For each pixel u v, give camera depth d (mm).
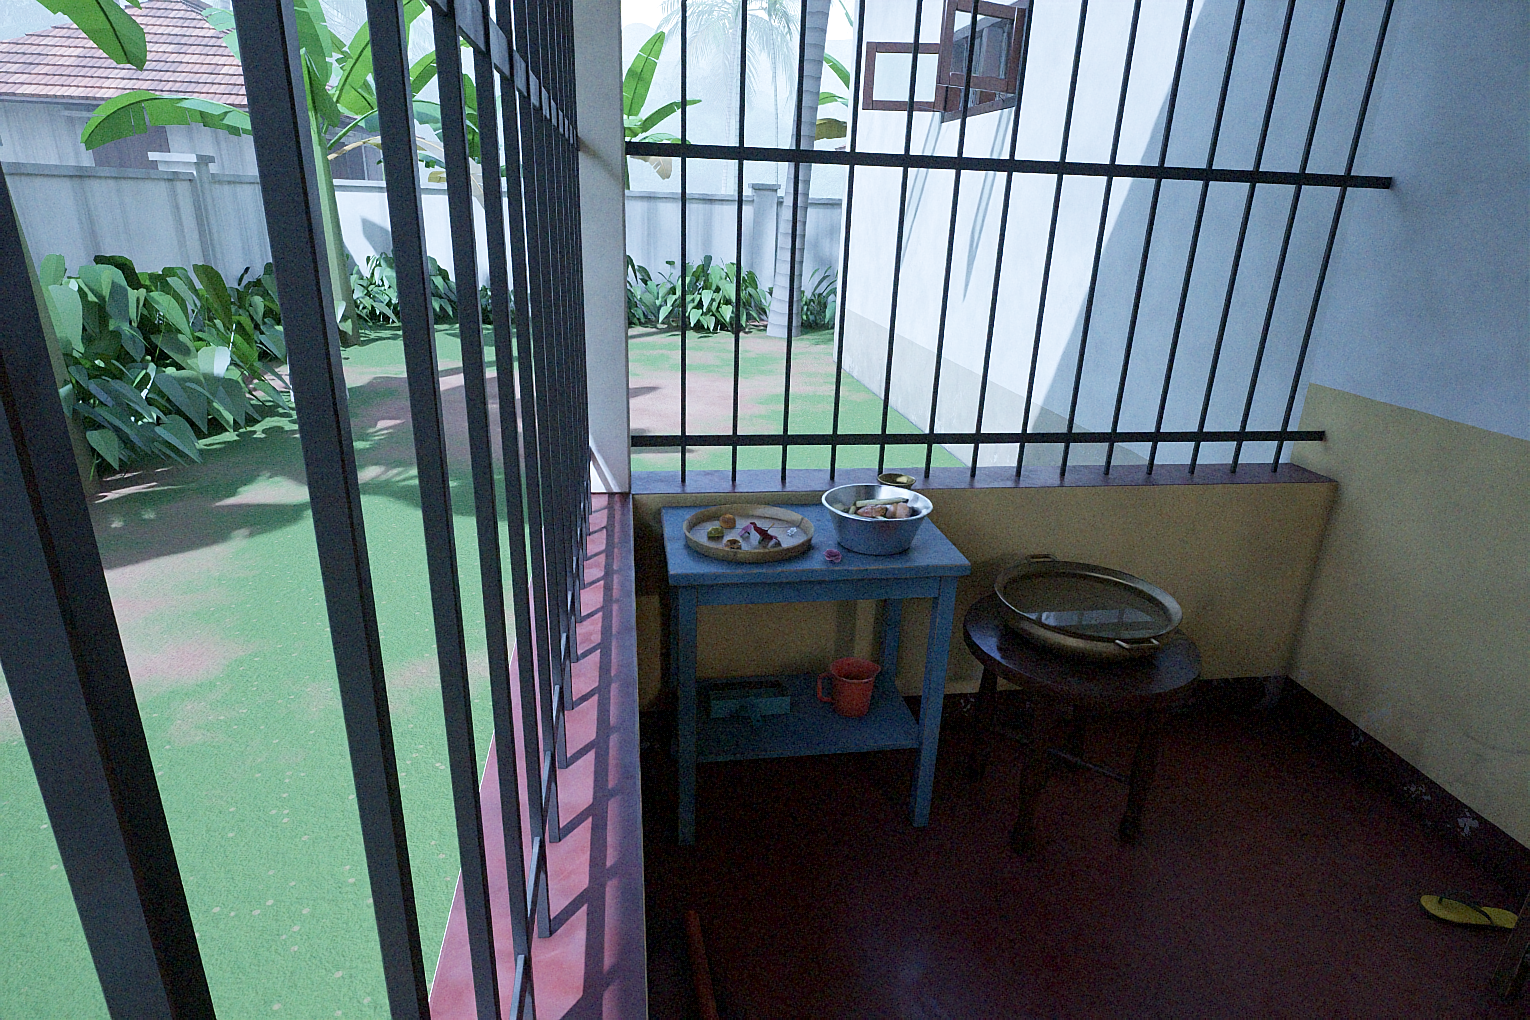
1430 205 2158
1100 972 1741
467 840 480
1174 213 3161
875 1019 1623
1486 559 2036
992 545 2347
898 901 1900
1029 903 1908
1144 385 3367
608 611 1530
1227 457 2909
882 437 2288
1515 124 1949
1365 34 2336
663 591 2241
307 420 260
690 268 9881
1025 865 2018
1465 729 2097
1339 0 2089
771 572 1802
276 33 225
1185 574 2480
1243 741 2528
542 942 850
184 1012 166
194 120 7856
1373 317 2330
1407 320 2229
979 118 4865
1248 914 1900
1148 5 3290
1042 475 2411
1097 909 1899
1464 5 2060
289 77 229
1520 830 1971
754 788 2248
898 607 2296
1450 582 2127
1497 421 2003
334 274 8143
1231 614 2555
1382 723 2329
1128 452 3485
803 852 2033
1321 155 2491
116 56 5082
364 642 287
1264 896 1952
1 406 122
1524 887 1965
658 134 15002
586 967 824
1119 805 2235
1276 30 2652
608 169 1873
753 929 1813
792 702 2206
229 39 7877
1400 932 1867
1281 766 2419
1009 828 2137
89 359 4353
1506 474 1985
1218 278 2935
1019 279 4414
